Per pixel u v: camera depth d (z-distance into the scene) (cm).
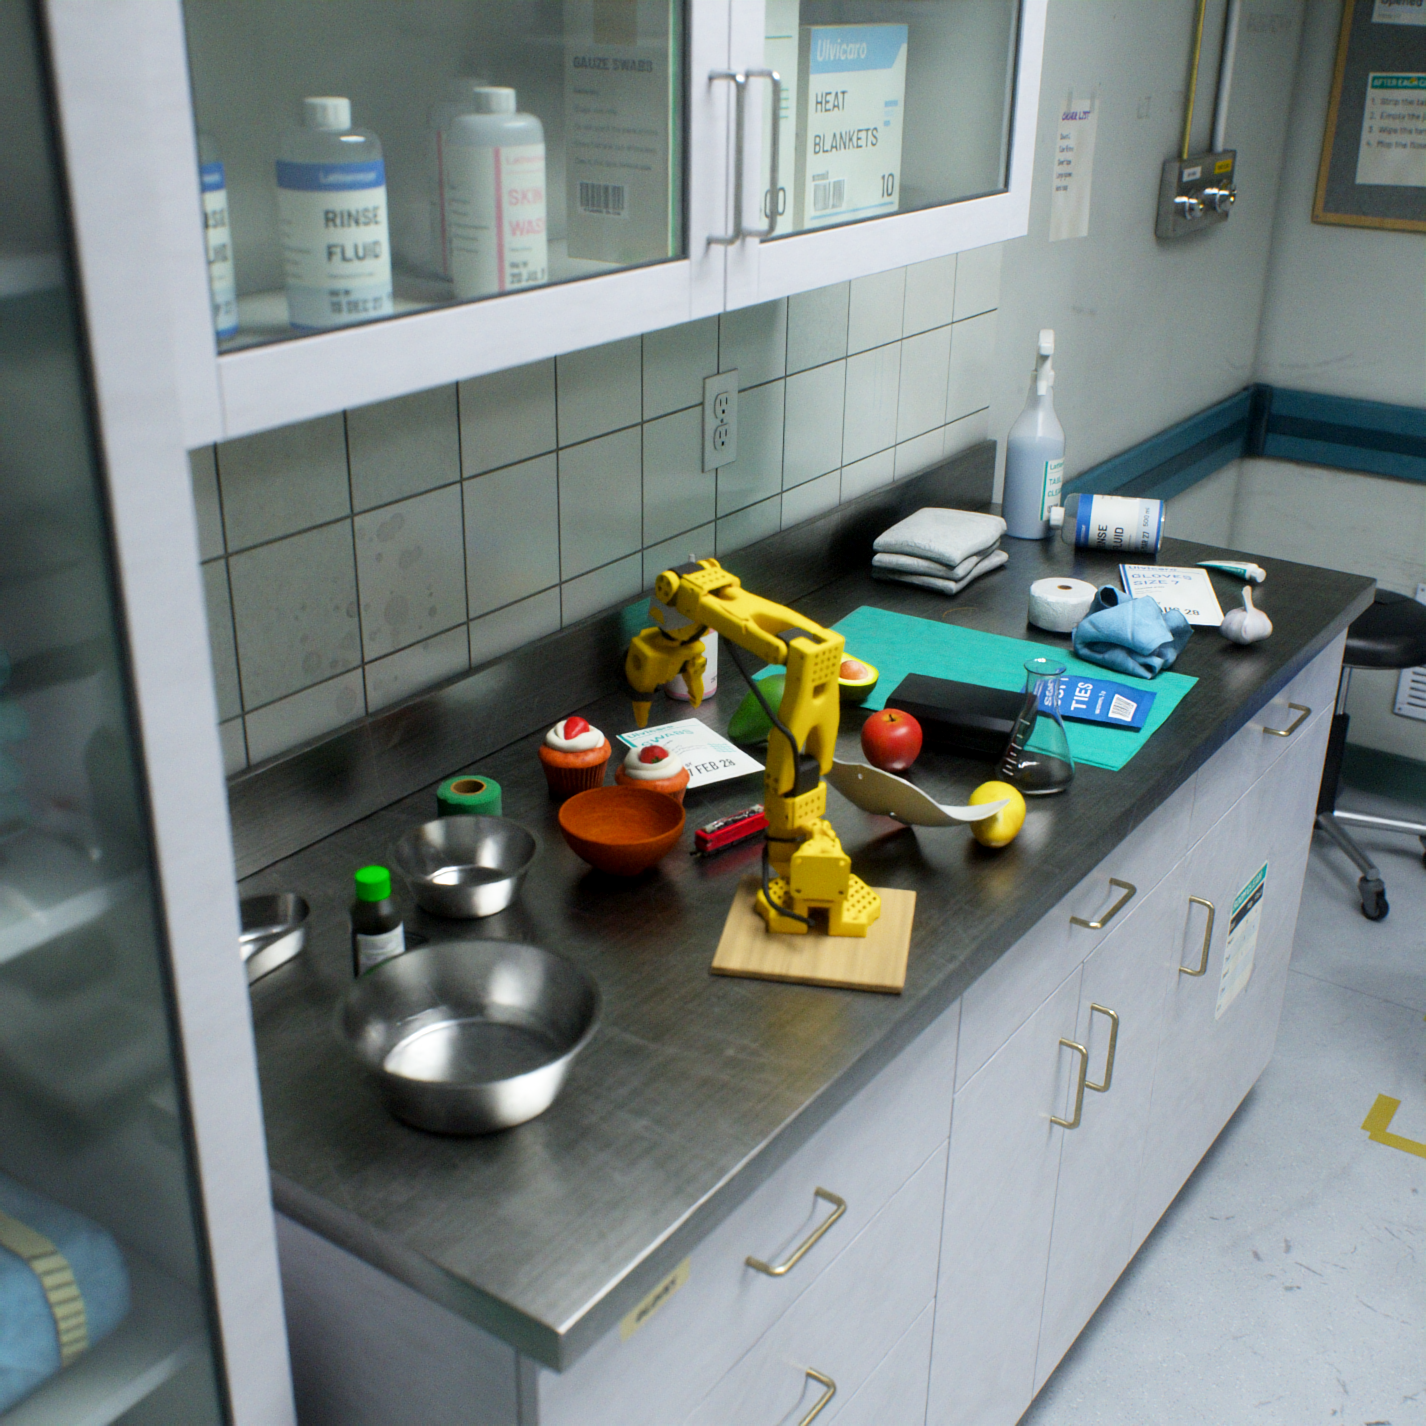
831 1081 132.4
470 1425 118.2
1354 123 346.8
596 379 186.9
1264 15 328.5
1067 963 180.1
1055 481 254.6
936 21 166.6
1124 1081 209.1
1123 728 193.7
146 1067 100.8
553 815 172.5
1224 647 217.9
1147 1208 234.0
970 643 217.3
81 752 91.5
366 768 169.6
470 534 176.2
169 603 93.0
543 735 190.1
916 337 244.3
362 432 160.2
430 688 176.1
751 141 145.1
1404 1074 290.9
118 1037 98.5
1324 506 377.0
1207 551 253.6
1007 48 179.8
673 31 134.2
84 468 87.3
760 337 211.4
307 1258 123.6
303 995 142.0
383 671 170.5
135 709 93.3
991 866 164.1
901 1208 158.0
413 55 112.8
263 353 107.8
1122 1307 239.4
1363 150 347.2
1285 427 373.9
